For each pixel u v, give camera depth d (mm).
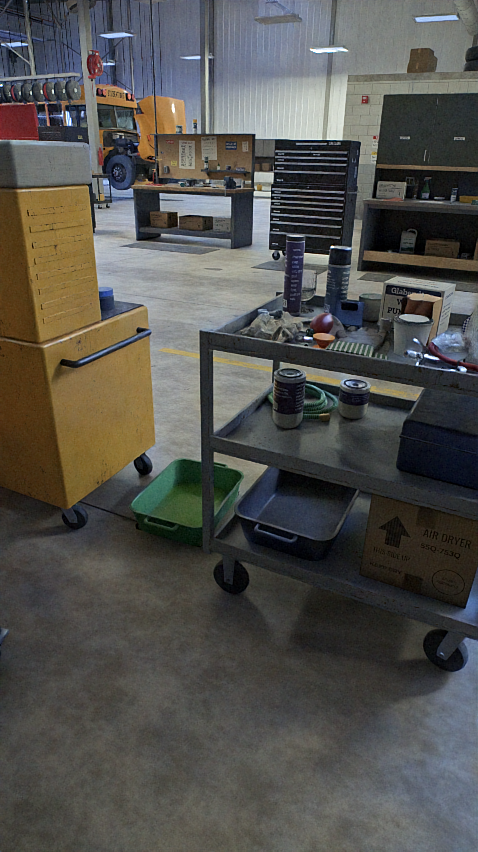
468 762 1280
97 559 1913
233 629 1640
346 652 1570
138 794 1204
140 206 8921
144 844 1114
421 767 1269
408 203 6337
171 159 8948
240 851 1106
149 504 2148
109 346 1876
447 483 1363
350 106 12111
